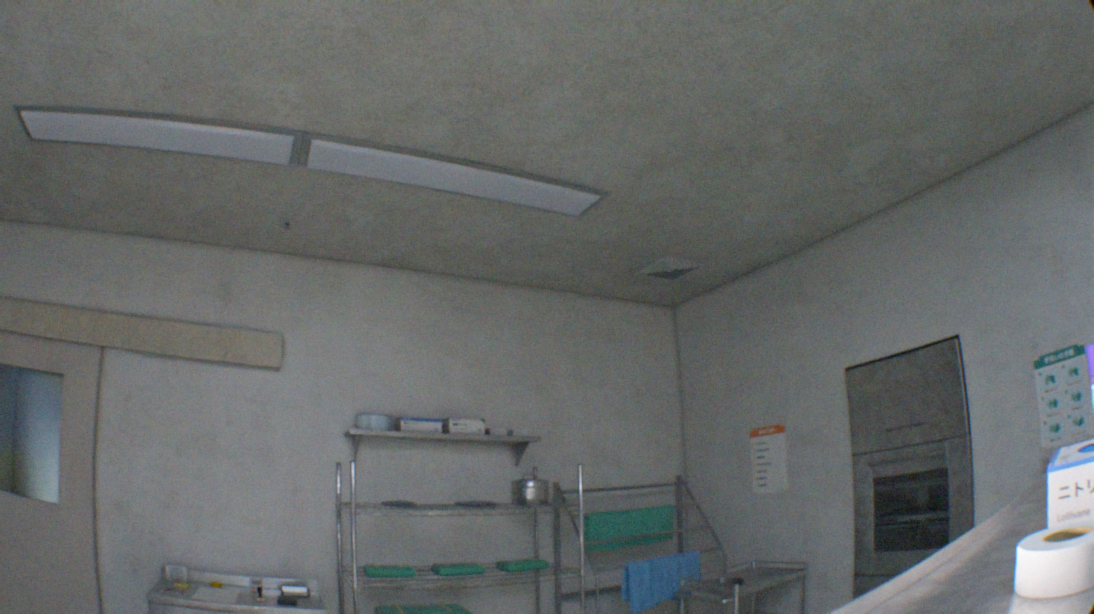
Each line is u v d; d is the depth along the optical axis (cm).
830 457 280.4
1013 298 187.6
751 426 341.1
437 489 314.7
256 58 156.5
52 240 245.0
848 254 285.9
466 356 345.7
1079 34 106.4
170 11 127.6
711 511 360.6
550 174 240.4
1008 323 189.3
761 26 148.5
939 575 33.2
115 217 248.4
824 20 141.3
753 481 331.1
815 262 308.4
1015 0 107.1
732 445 353.9
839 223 282.3
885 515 260.7
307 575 267.9
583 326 388.3
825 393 291.3
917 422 229.9
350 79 173.4
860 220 277.3
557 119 201.7
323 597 267.7
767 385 333.8
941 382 220.2
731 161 227.4
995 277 197.8
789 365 319.4
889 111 181.1
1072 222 156.4
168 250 280.4
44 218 236.1
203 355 268.3
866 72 161.6
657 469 383.1
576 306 390.3
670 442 394.1
